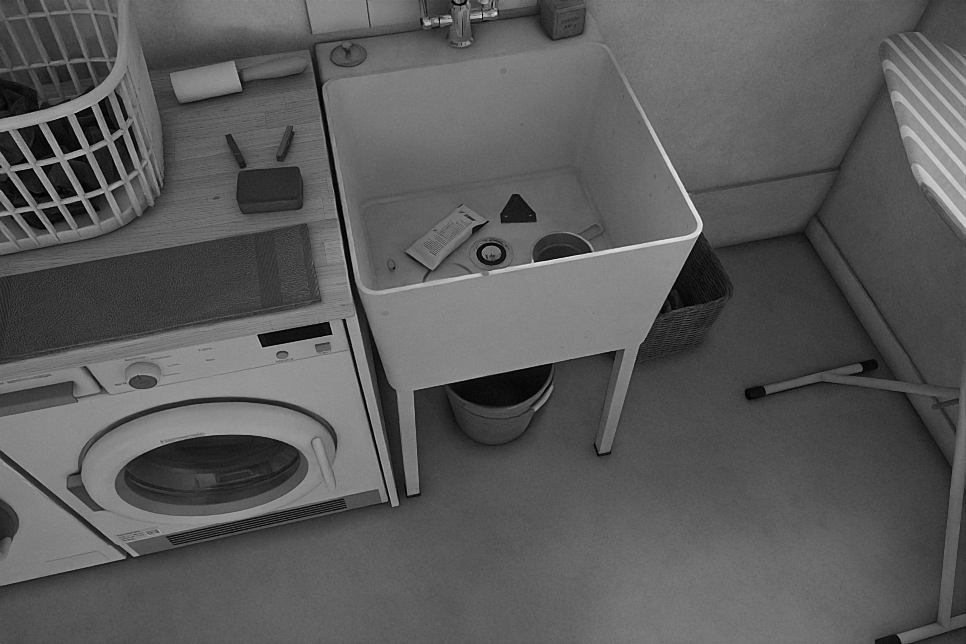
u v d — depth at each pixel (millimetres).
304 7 1375
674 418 1970
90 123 1195
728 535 1794
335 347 1219
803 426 1960
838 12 1675
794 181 2121
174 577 1725
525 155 1623
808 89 1851
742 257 2282
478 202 1625
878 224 2014
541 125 1569
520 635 1662
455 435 1936
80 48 1340
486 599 1705
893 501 1847
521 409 1721
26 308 1042
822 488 1864
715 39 1657
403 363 1292
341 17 1397
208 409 1253
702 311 1908
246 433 1290
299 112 1292
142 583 1717
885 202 1972
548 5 1409
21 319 1031
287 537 1781
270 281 1072
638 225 1411
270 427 1301
